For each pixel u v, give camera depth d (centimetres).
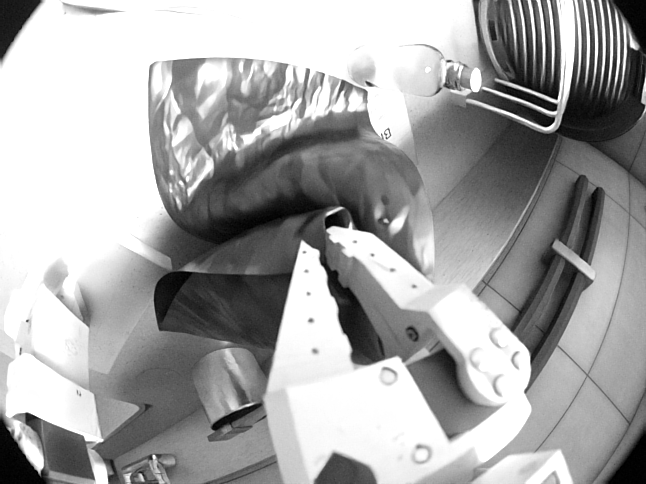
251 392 22.3
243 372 24.3
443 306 5.6
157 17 6.6
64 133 6.6
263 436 26.0
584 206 27.1
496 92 22.5
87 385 6.2
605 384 11.1
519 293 27.0
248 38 10.6
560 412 14.0
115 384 17.5
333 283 10.8
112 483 19.6
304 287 7.4
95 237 10.1
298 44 12.5
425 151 28.2
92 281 11.0
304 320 6.4
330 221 11.3
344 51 14.5
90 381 14.7
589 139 18.5
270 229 11.3
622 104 9.4
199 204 14.2
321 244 9.0
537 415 15.9
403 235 10.4
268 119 14.7
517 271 28.8
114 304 12.9
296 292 7.3
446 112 26.4
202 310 13.0
